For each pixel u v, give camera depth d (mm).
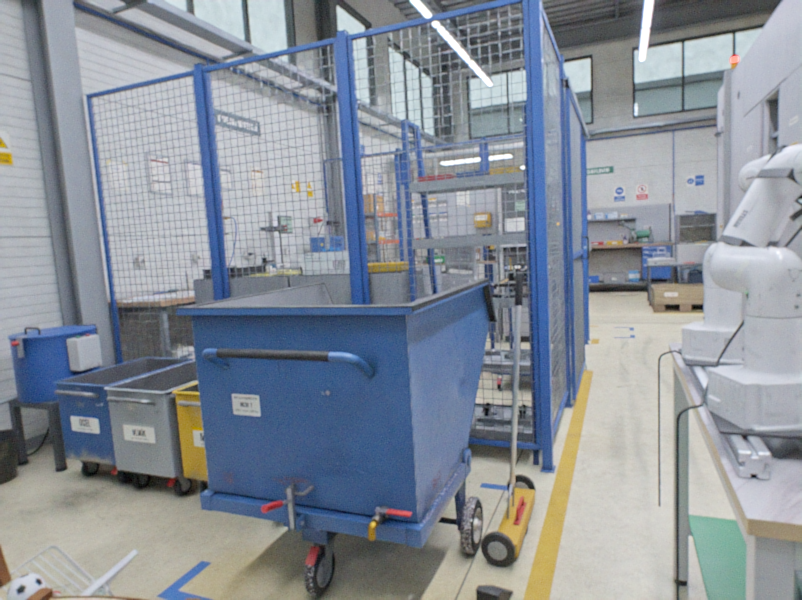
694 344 1301
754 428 837
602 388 4012
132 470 2611
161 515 2439
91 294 3584
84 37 3783
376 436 1608
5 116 3291
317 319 1635
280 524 2299
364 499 1652
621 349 5282
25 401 3010
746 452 777
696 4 9371
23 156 3388
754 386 837
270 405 1744
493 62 10796
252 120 5502
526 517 2107
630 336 5895
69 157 3452
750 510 693
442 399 1810
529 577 1846
